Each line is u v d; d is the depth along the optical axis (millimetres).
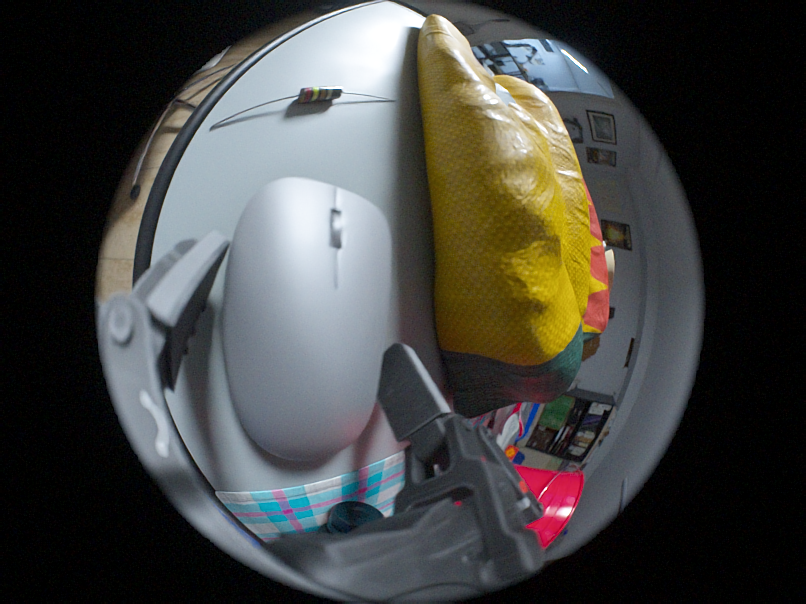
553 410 1956
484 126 61
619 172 1229
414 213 101
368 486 109
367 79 62
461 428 58
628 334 1450
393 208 92
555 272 73
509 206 68
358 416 60
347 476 94
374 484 113
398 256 99
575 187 117
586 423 1521
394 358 86
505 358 87
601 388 1671
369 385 62
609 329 1729
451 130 69
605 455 1046
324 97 50
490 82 85
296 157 57
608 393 1549
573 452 1513
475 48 1543
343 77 54
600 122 689
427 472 55
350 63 51
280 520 57
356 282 57
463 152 70
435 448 58
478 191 72
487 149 65
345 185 74
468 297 87
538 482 159
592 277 177
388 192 88
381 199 87
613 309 1624
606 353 1720
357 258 59
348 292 54
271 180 54
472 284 83
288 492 66
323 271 50
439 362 136
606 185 1559
